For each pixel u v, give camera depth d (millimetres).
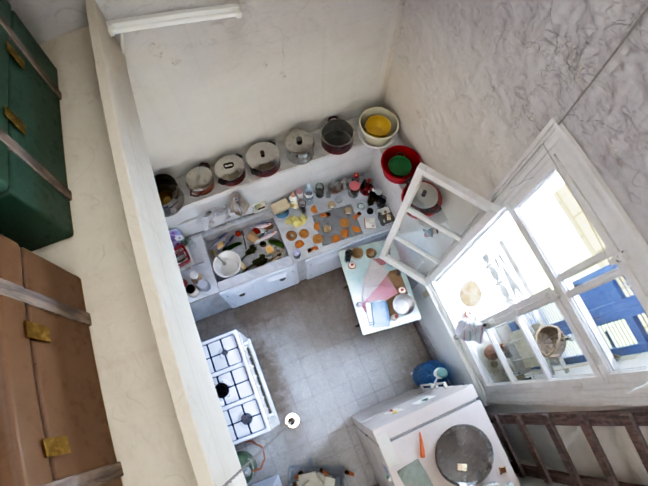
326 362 4205
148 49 1847
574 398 1971
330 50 2328
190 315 1330
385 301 3641
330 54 2358
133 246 1108
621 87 1163
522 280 4567
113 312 1162
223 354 3334
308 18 2055
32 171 1092
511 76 1635
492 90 1792
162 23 1683
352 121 3027
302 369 4181
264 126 2743
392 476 2221
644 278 1333
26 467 673
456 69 1990
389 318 3596
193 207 3305
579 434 2052
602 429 1843
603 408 1793
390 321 3596
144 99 2118
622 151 1249
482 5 1608
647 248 1284
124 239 1246
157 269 1141
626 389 1588
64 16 1527
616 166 1294
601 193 1390
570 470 1984
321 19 2092
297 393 4094
